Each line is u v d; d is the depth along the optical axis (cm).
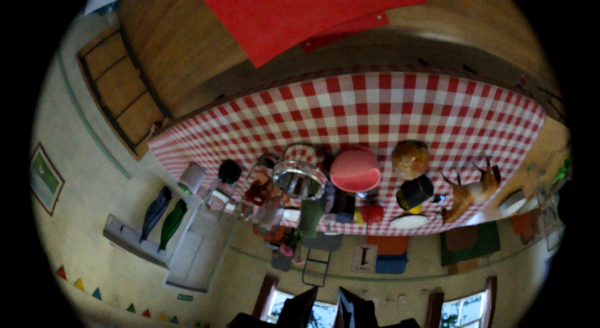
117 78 71.1
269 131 39.1
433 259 164.2
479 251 102.4
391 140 31.7
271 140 41.8
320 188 37.8
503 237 97.5
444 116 22.1
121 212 94.0
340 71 32.6
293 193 43.8
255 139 43.0
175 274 150.2
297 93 28.1
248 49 30.1
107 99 68.2
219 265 227.1
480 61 36.6
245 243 293.9
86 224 43.3
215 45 81.6
